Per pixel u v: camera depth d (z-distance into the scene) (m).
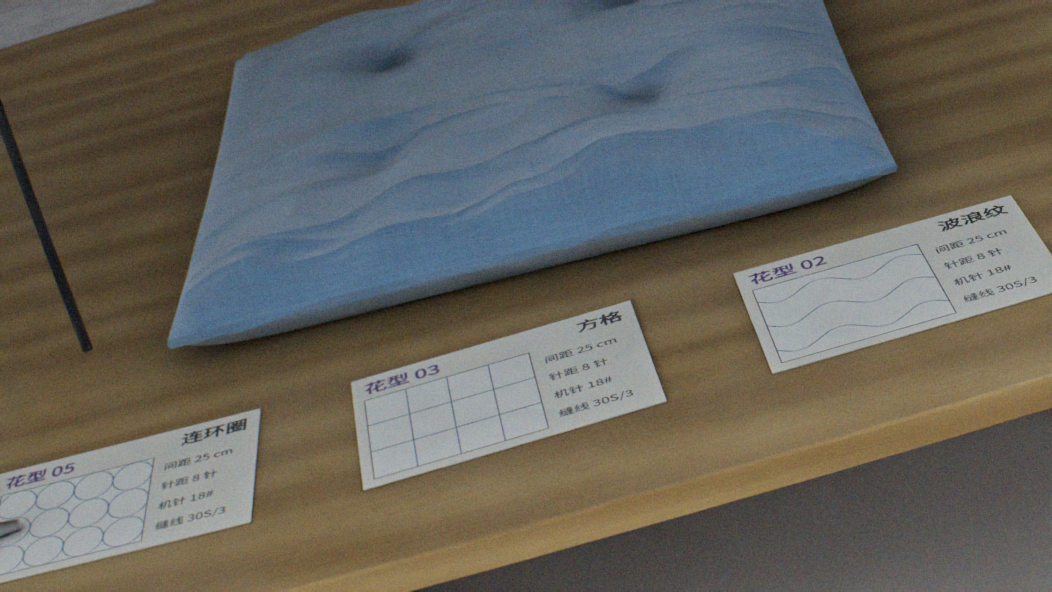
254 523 1.016
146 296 1.250
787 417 1.018
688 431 1.023
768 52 1.275
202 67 1.564
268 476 1.051
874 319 1.080
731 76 1.256
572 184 1.181
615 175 1.179
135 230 1.335
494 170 1.202
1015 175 1.187
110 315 1.237
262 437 1.085
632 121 1.213
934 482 1.316
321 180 1.234
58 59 1.645
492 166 1.206
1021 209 1.153
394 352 1.139
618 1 1.414
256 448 1.075
